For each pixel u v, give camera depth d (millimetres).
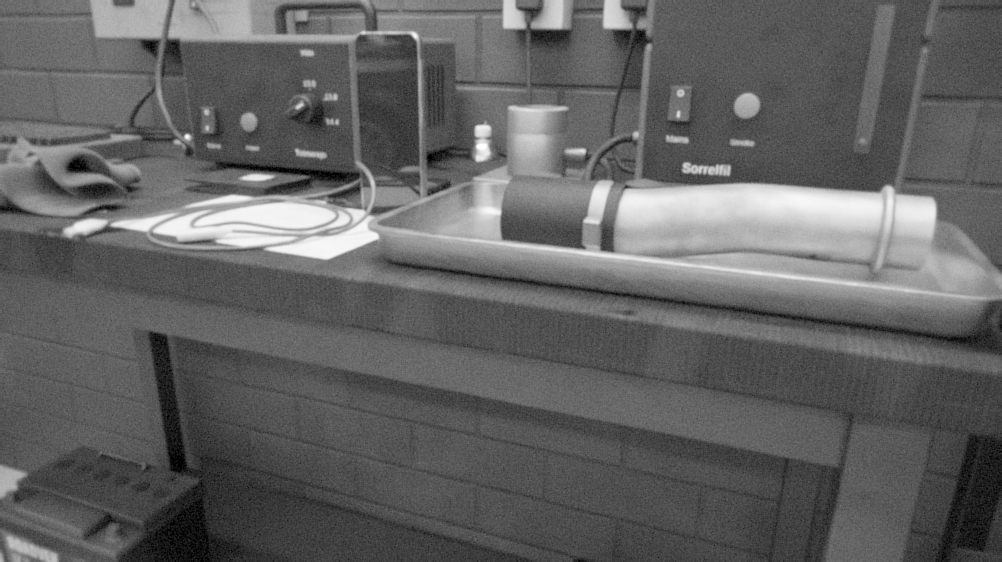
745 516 1108
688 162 688
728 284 432
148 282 577
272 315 597
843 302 411
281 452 1455
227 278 543
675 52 663
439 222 623
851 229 481
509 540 1299
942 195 879
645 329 428
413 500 1358
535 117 810
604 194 495
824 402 401
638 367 437
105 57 1316
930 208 470
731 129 664
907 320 402
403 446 1327
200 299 561
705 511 1132
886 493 441
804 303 420
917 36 589
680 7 650
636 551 1203
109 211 684
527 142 821
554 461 1211
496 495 1280
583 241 490
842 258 496
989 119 837
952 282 480
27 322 1642
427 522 1362
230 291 546
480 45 1042
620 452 1158
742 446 475
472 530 1325
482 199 688
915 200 478
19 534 1086
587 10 971
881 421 429
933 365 374
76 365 1621
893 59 600
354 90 793
